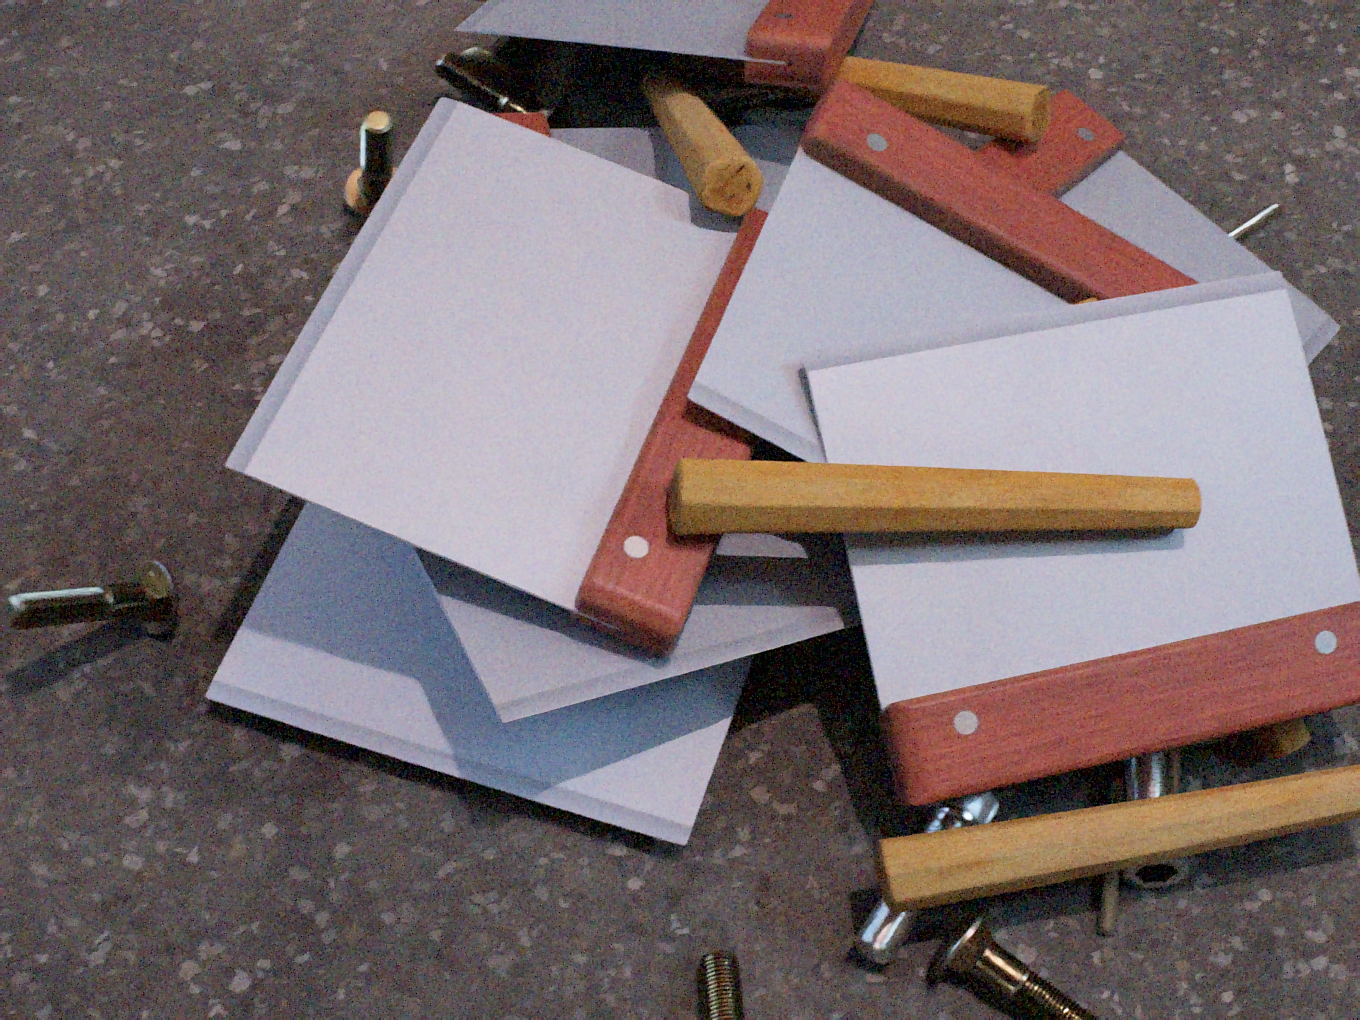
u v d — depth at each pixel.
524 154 0.593
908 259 0.588
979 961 0.518
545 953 0.534
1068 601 0.544
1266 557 0.552
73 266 0.679
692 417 0.547
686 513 0.515
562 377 0.557
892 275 0.583
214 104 0.727
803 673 0.586
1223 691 0.534
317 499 0.523
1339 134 0.726
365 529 0.601
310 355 0.545
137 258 0.681
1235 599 0.549
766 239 0.572
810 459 0.544
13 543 0.610
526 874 0.548
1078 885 0.547
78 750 0.568
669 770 0.555
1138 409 0.555
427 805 0.560
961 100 0.651
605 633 0.528
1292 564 0.553
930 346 0.552
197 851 0.550
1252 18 0.765
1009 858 0.515
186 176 0.704
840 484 0.520
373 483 0.529
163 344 0.658
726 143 0.594
